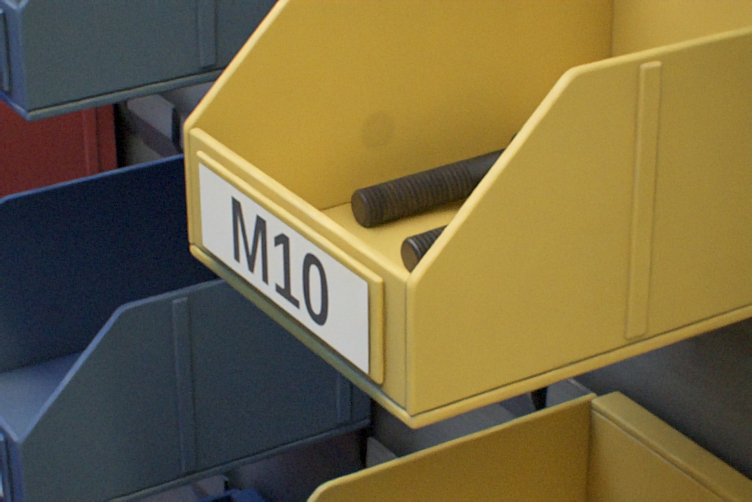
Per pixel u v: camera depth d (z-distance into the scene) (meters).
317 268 0.444
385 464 0.559
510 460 0.583
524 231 0.426
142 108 0.837
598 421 0.590
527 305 0.434
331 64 0.508
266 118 0.504
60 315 0.756
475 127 0.542
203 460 0.687
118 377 0.655
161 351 0.660
